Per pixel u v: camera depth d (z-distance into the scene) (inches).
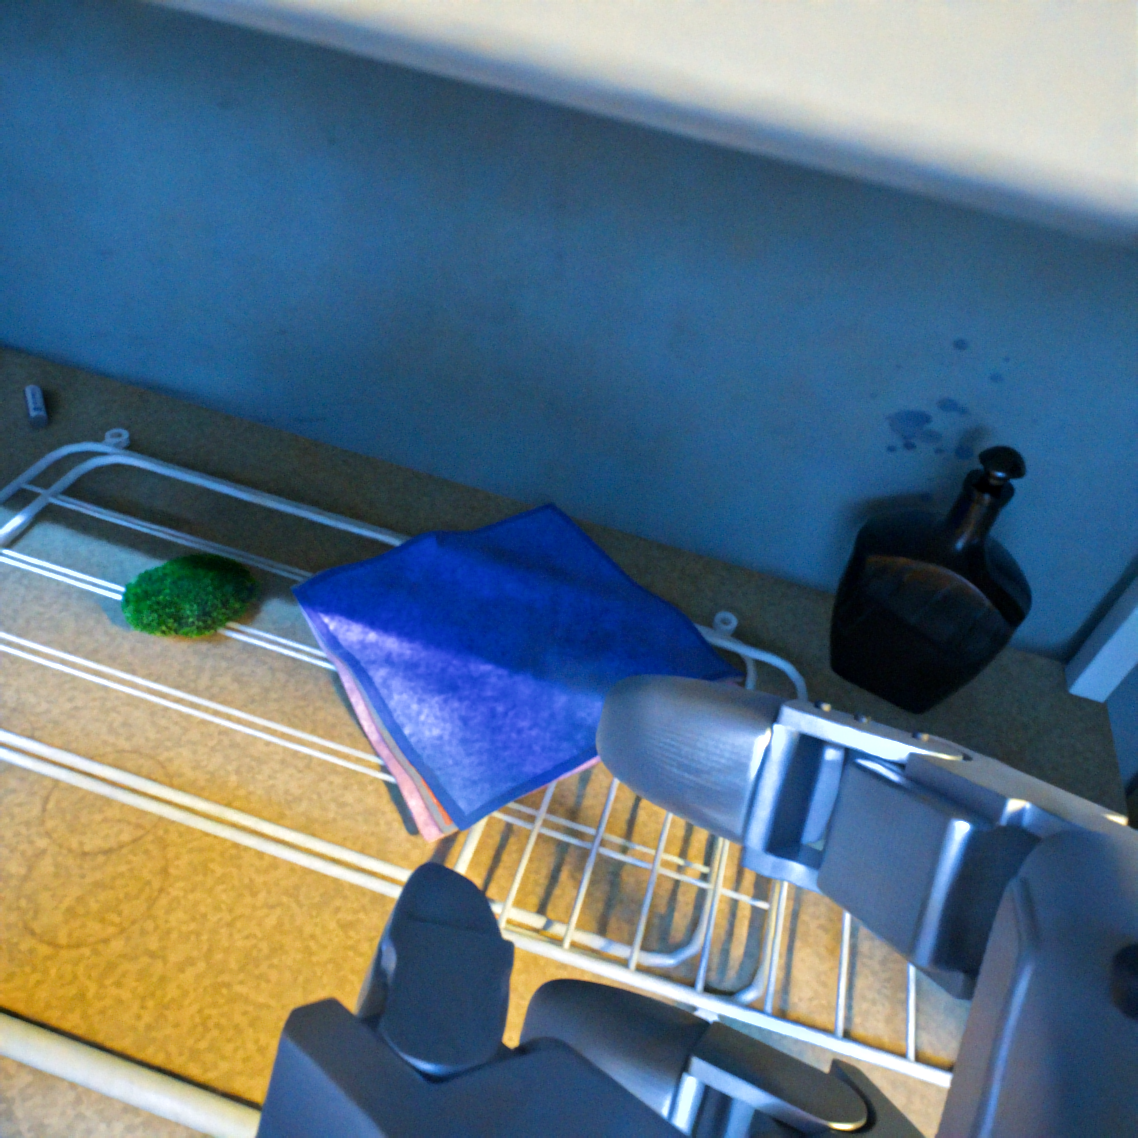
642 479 31.52
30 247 32.22
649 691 6.00
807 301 25.87
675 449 30.35
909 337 25.75
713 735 5.64
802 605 30.83
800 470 29.56
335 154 26.86
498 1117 2.88
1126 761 33.88
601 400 29.89
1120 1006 2.48
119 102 27.66
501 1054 3.44
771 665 28.62
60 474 30.10
